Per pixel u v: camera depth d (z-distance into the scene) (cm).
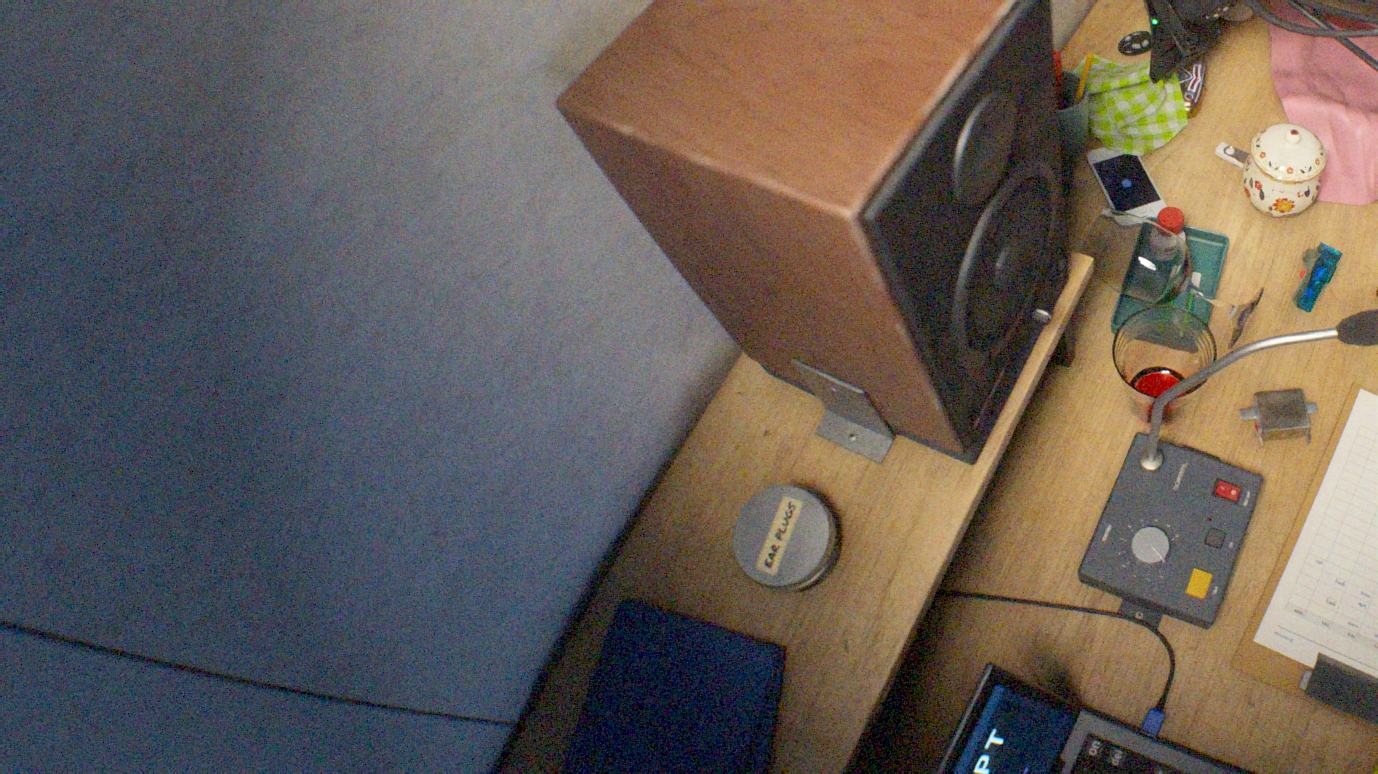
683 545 51.2
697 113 32.9
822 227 32.0
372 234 27.8
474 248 33.9
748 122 32.7
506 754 41.7
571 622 47.2
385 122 27.0
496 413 37.7
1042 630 69.0
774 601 49.9
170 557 19.3
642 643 46.1
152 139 17.0
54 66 13.0
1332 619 70.6
